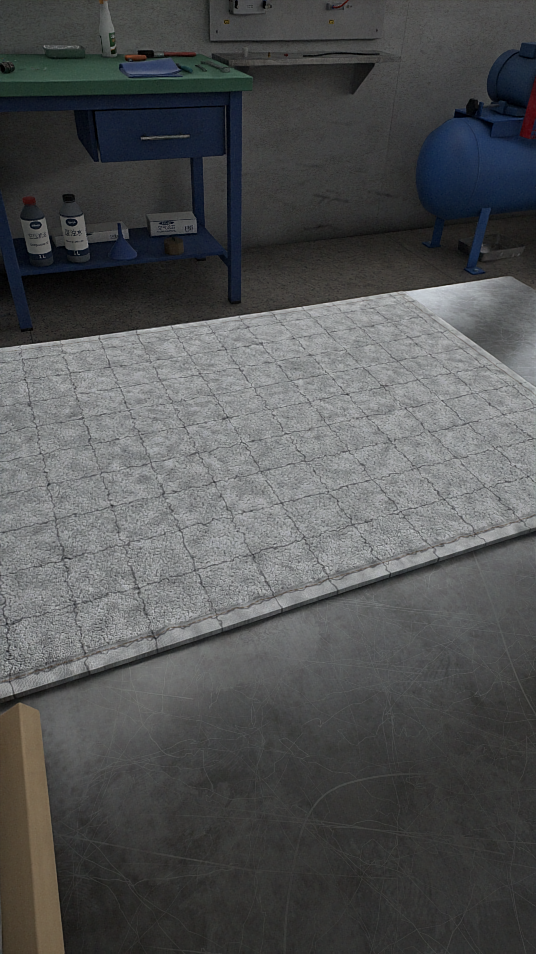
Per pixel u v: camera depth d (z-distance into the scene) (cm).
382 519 37.7
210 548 35.4
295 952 21.6
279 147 287.5
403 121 301.4
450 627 32.1
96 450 42.2
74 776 25.9
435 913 22.6
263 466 41.3
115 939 21.7
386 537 36.5
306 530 36.8
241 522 37.1
